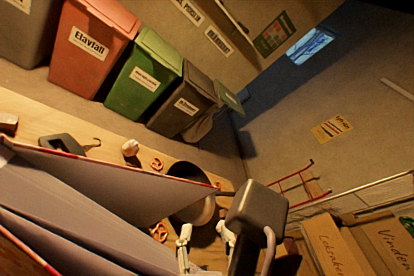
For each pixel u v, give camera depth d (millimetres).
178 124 2004
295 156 2589
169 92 1808
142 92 1657
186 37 1850
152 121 1941
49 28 1308
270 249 65
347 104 2364
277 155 2817
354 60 2551
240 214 77
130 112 1833
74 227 176
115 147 591
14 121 415
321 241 1329
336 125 2350
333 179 2117
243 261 83
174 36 1832
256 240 82
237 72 2203
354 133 2160
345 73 2567
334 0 1722
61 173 222
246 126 3640
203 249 607
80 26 1206
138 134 1877
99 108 1713
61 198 180
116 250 190
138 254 203
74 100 1573
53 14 1239
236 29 1820
